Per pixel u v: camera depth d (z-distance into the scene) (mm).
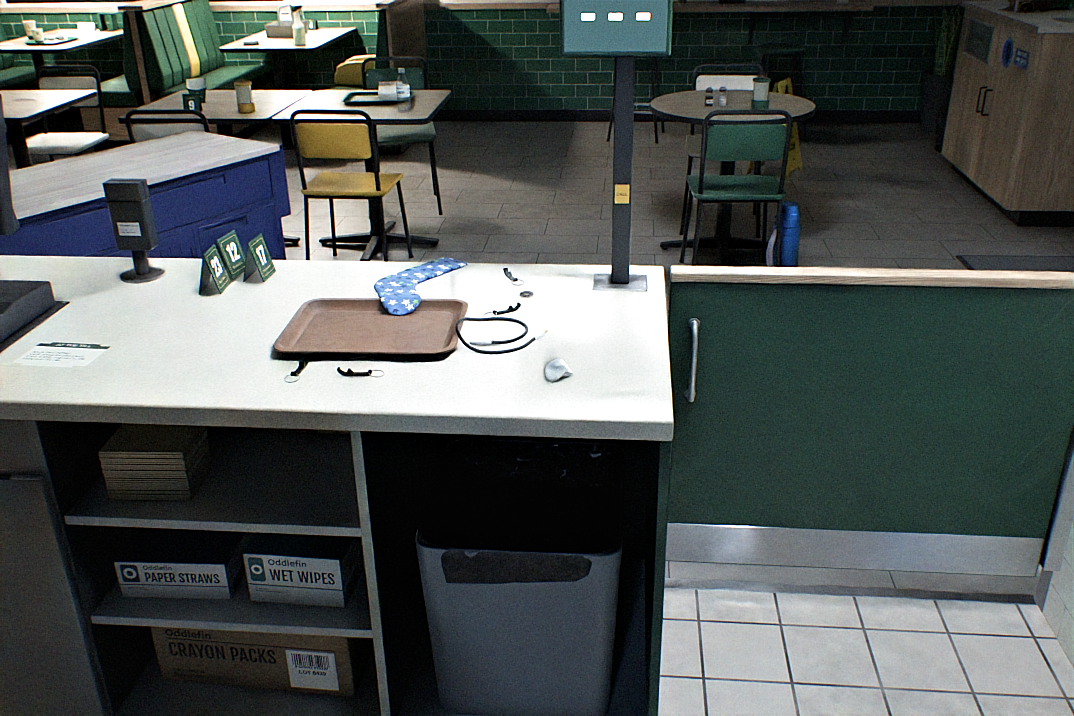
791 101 4863
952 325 2196
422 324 1985
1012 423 2283
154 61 7032
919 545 2447
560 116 8104
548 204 5957
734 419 2348
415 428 1663
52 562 1878
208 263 2137
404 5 7161
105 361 1858
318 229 5583
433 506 2049
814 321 2223
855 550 2471
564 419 1629
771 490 2422
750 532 2478
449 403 1680
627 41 1936
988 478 2350
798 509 2438
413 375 1781
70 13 8128
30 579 1901
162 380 1780
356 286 2195
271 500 1908
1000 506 2380
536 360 1830
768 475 2405
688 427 2369
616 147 2038
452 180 6499
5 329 1944
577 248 5206
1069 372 2217
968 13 6061
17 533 1855
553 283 2191
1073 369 2213
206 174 3276
